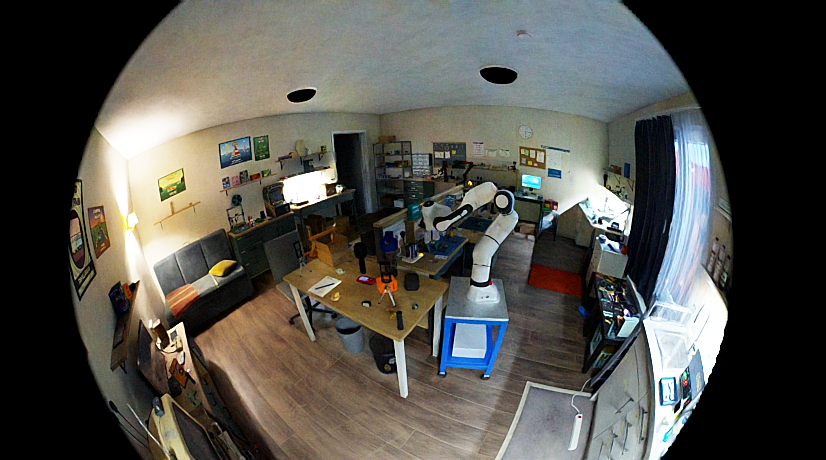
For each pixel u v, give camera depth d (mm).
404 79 2323
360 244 1607
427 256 1817
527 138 3591
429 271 1615
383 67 1831
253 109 2263
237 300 2472
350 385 1580
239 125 2567
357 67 1745
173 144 1663
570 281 2535
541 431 968
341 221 4340
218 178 2558
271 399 1353
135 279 1015
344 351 1922
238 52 735
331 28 872
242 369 1580
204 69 681
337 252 1823
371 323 1224
